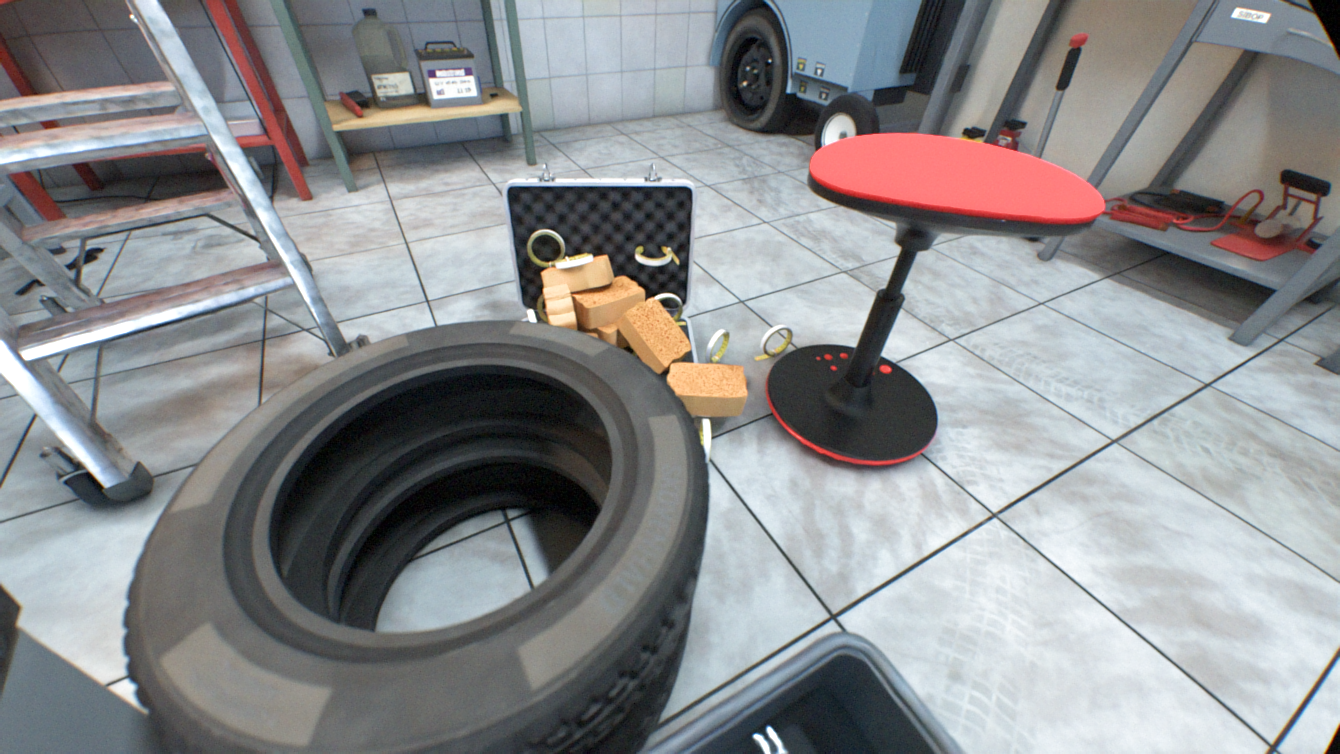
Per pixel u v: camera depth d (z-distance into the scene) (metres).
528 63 2.383
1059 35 1.849
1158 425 1.091
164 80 1.871
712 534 0.870
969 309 1.420
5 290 1.386
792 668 0.430
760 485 0.949
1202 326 1.379
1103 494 0.950
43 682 0.440
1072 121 1.889
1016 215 0.634
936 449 1.025
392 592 0.781
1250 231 1.431
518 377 0.822
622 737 0.516
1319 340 1.341
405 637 0.418
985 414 1.104
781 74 2.370
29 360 0.756
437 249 1.618
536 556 0.832
